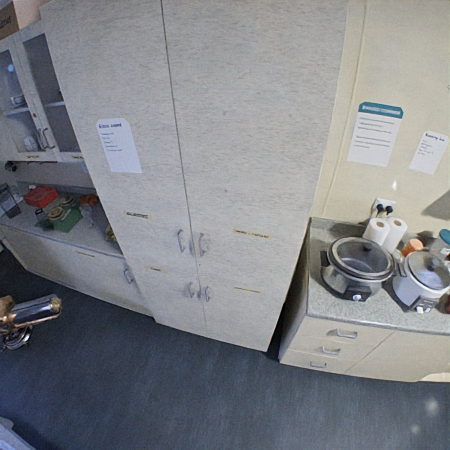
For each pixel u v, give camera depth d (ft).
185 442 4.219
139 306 6.028
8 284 7.493
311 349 4.193
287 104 1.869
